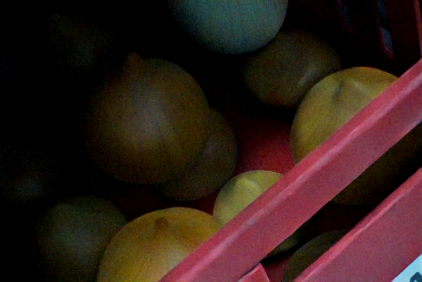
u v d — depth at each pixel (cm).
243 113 59.5
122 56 65.4
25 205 54.9
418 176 37.2
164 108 45.5
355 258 37.1
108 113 45.3
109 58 62.1
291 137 43.8
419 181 37.2
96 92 46.0
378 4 64.6
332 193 33.1
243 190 48.6
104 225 51.5
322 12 60.2
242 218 30.9
